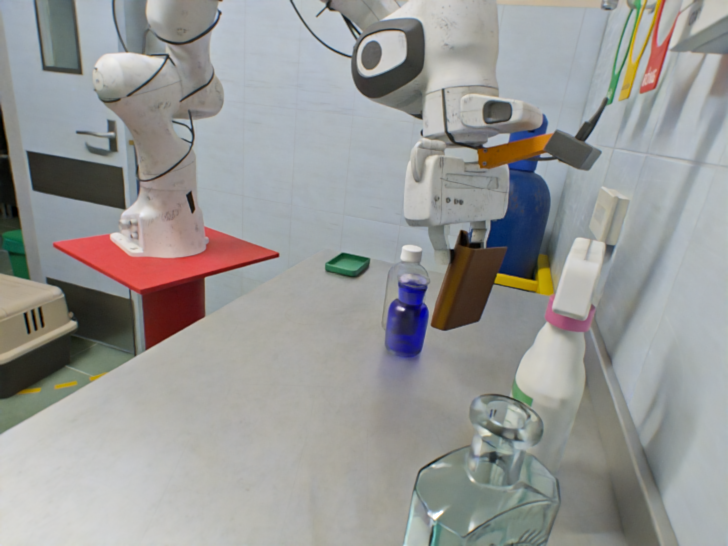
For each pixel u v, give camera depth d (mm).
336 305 737
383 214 1780
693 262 384
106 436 407
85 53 1674
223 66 1829
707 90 439
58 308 1842
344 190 1807
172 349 557
